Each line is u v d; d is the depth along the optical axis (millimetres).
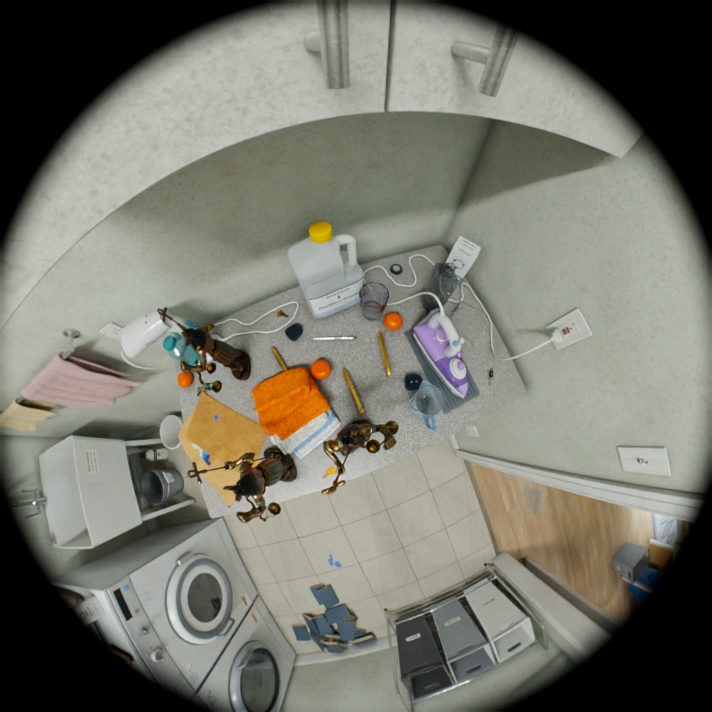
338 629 978
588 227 244
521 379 597
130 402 842
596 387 339
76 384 418
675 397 167
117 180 63
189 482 1320
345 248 606
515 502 1244
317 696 565
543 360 486
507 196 380
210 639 532
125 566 520
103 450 732
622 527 1046
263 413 521
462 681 488
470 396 561
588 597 887
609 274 243
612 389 298
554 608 529
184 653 398
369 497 1308
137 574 486
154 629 381
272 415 513
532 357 524
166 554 681
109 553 706
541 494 1242
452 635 694
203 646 494
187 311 552
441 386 574
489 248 525
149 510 1099
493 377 580
